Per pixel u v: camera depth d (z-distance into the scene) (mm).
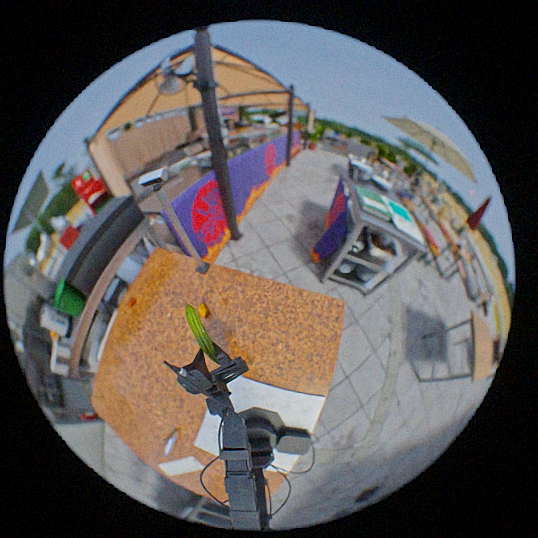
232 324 532
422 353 831
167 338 498
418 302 1164
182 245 989
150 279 647
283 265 1511
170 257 714
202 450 252
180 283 629
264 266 1511
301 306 558
